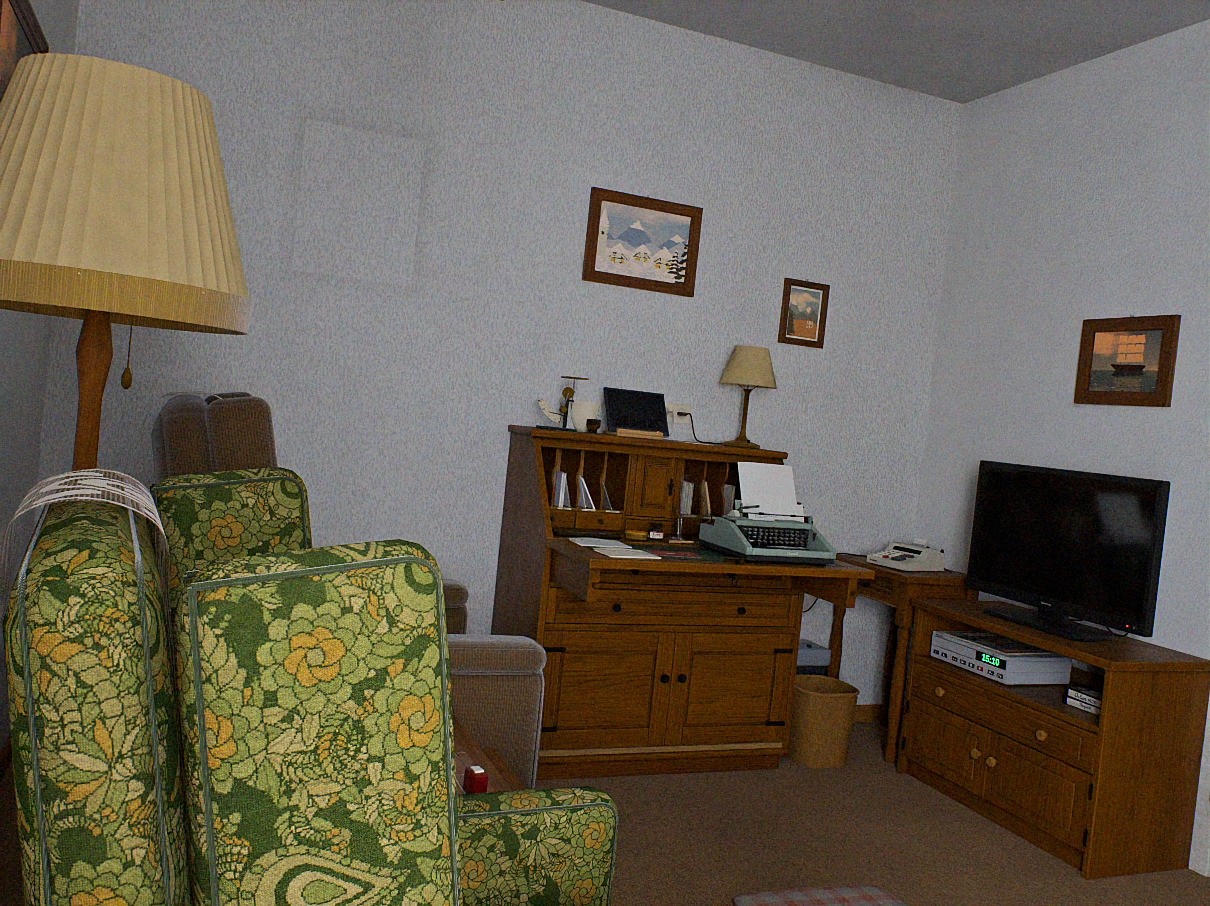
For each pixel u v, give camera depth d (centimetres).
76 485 92.6
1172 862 295.9
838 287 401.9
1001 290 390.1
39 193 137.1
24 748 68.4
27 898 70.8
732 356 368.7
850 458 409.5
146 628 70.3
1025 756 306.8
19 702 68.1
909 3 328.9
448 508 347.7
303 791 73.3
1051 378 363.9
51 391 299.7
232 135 313.9
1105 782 283.3
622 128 362.8
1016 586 337.7
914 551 384.6
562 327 359.1
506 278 350.1
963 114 418.2
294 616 72.3
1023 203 383.4
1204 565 303.9
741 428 371.4
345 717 74.3
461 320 345.1
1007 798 311.2
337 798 74.4
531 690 219.6
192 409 203.9
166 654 73.6
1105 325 341.5
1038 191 377.0
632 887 250.6
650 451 344.4
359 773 75.0
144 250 140.6
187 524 124.7
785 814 308.8
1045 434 364.3
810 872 269.7
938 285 420.5
